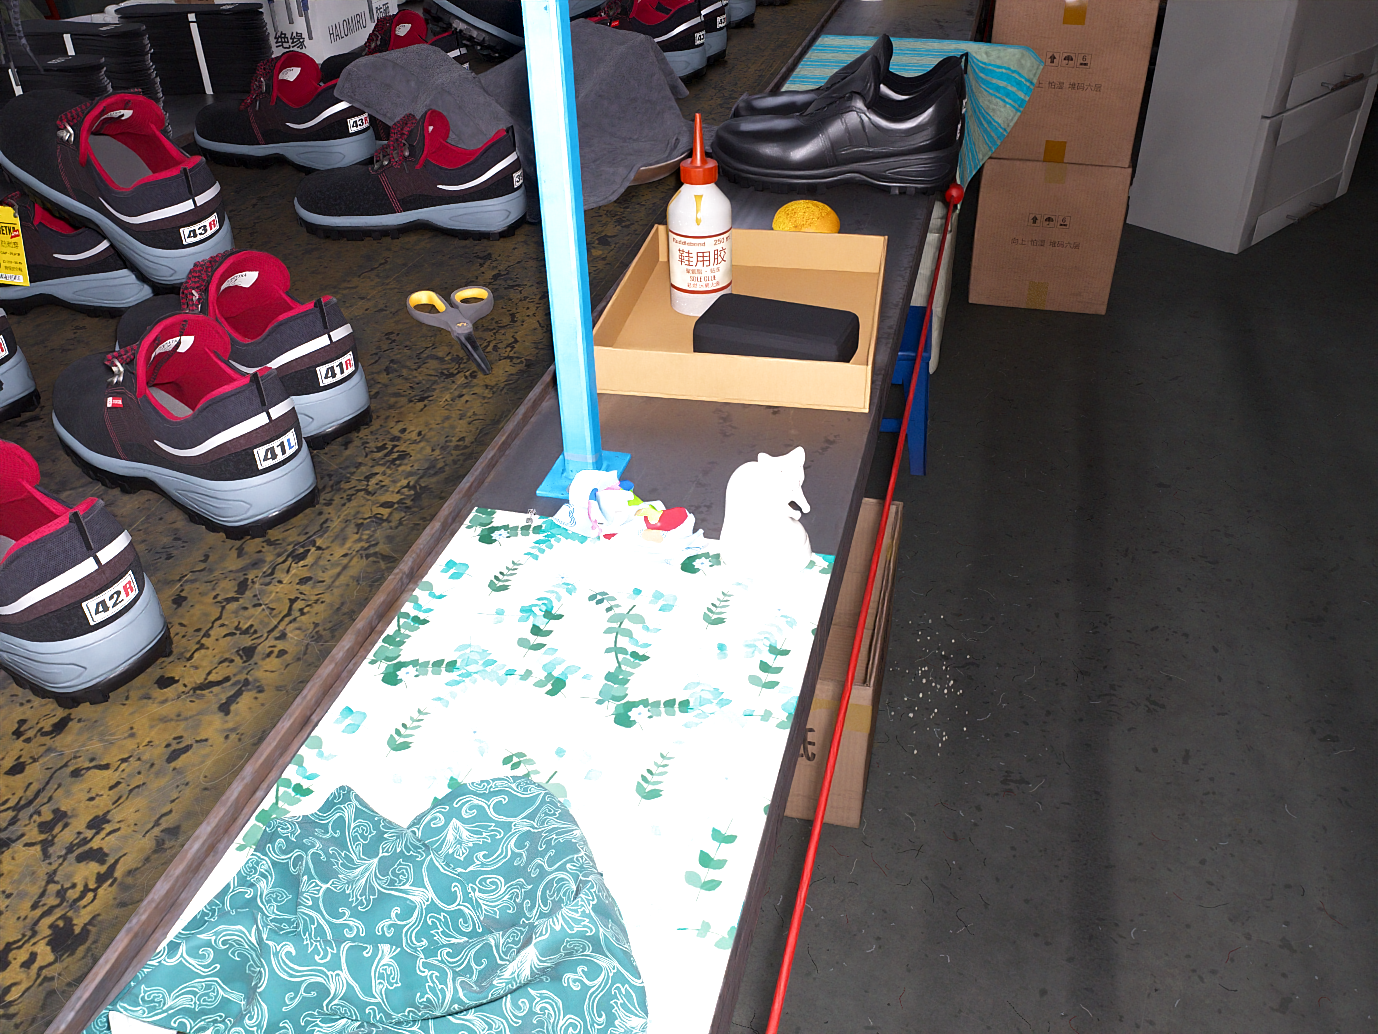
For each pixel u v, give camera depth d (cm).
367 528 85.7
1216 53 299.1
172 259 101.5
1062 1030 130.4
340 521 86.6
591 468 89.0
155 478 86.3
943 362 267.0
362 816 60.7
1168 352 269.3
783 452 93.3
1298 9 280.6
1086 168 267.3
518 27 173.3
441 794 64.0
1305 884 145.8
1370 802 156.5
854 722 144.2
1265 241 325.7
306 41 207.2
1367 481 222.6
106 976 53.8
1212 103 305.4
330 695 70.9
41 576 64.8
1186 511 215.4
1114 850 151.3
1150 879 147.3
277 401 81.3
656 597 78.1
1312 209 343.5
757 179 143.8
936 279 145.5
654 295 118.4
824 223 129.1
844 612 187.7
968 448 235.5
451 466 92.7
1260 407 247.2
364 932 55.0
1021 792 160.1
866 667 181.1
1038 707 173.7
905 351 215.2
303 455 84.6
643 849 60.6
